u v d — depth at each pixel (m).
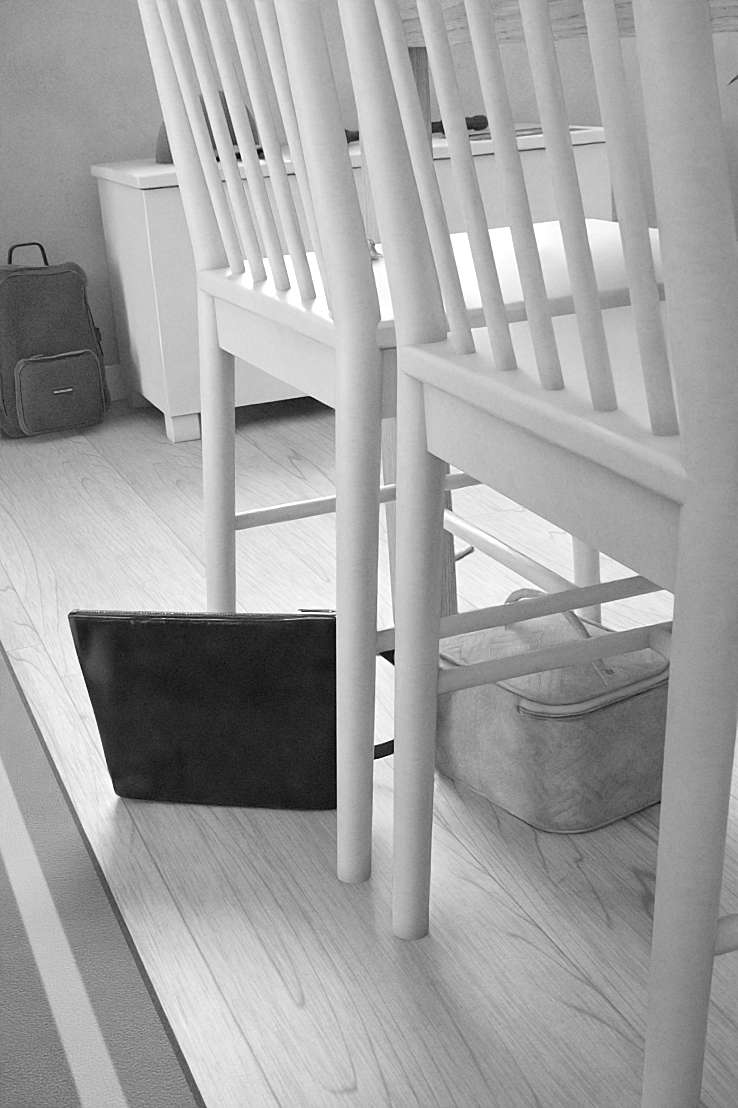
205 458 1.494
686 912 0.760
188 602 1.899
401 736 1.113
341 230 1.083
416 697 1.100
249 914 1.210
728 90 3.346
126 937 1.183
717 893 0.763
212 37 1.207
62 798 1.410
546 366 0.865
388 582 1.919
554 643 1.335
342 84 3.028
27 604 1.933
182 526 2.202
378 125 0.974
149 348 2.688
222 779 1.369
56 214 2.895
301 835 1.325
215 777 1.370
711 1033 1.031
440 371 0.968
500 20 1.277
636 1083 0.988
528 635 1.356
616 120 0.696
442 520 1.072
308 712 1.337
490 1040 1.040
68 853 1.313
